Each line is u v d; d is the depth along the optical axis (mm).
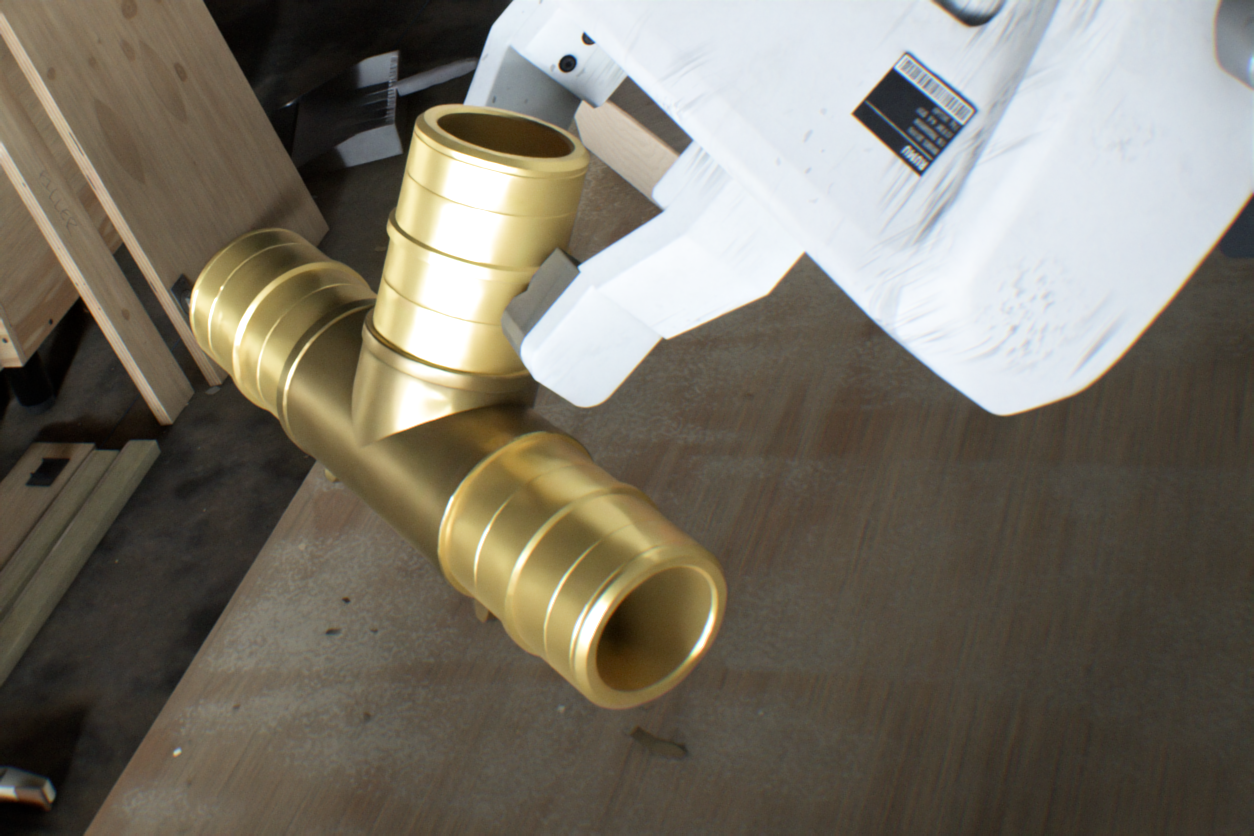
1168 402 648
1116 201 283
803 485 673
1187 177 287
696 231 336
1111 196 282
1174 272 292
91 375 2823
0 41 2673
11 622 2368
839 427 692
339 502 744
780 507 667
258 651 686
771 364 734
